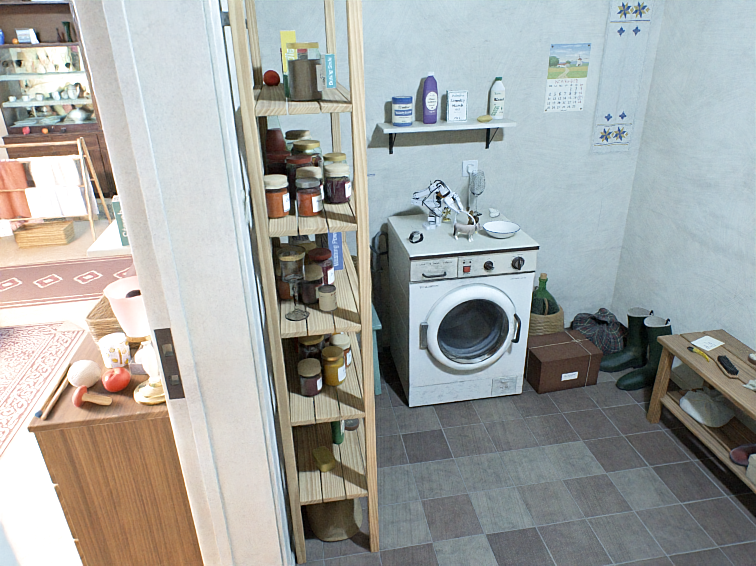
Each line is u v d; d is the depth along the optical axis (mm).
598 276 3326
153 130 1011
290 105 1336
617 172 3056
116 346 1670
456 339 2932
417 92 2704
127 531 1672
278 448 1799
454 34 2619
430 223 2658
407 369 2678
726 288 2482
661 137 2826
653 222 2951
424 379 2664
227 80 1243
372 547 1976
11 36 6033
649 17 2720
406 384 2745
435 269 2415
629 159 3035
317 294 1695
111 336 1729
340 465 1980
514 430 2572
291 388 1847
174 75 978
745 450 2131
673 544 1987
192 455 1331
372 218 2941
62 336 3487
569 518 2104
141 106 979
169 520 1680
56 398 1547
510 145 2893
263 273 1468
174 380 1256
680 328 2813
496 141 2872
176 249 1111
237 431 1323
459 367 2608
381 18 2539
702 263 2617
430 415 2687
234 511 1427
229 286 1163
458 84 2719
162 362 1212
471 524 2091
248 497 1415
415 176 2882
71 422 1469
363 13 2518
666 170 2811
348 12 1239
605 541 2006
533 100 2812
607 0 2664
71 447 1516
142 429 1528
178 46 960
